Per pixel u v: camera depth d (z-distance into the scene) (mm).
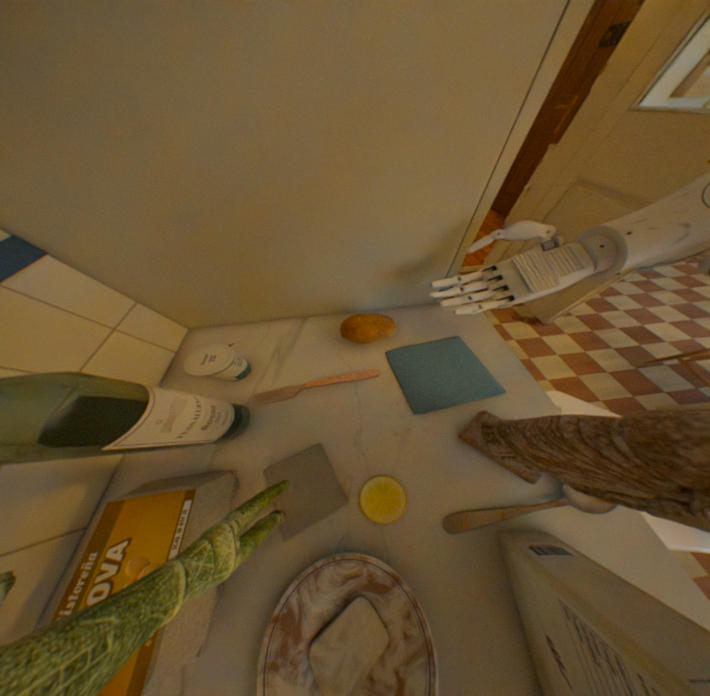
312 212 225
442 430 269
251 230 235
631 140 885
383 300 394
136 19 115
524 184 2301
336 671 153
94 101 139
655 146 825
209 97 143
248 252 261
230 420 245
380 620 168
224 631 174
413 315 407
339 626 166
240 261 272
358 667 153
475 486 230
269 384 321
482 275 269
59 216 199
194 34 121
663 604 120
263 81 140
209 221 220
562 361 1284
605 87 947
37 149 156
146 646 132
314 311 400
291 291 339
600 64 1523
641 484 111
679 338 1363
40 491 195
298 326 399
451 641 167
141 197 193
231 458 257
